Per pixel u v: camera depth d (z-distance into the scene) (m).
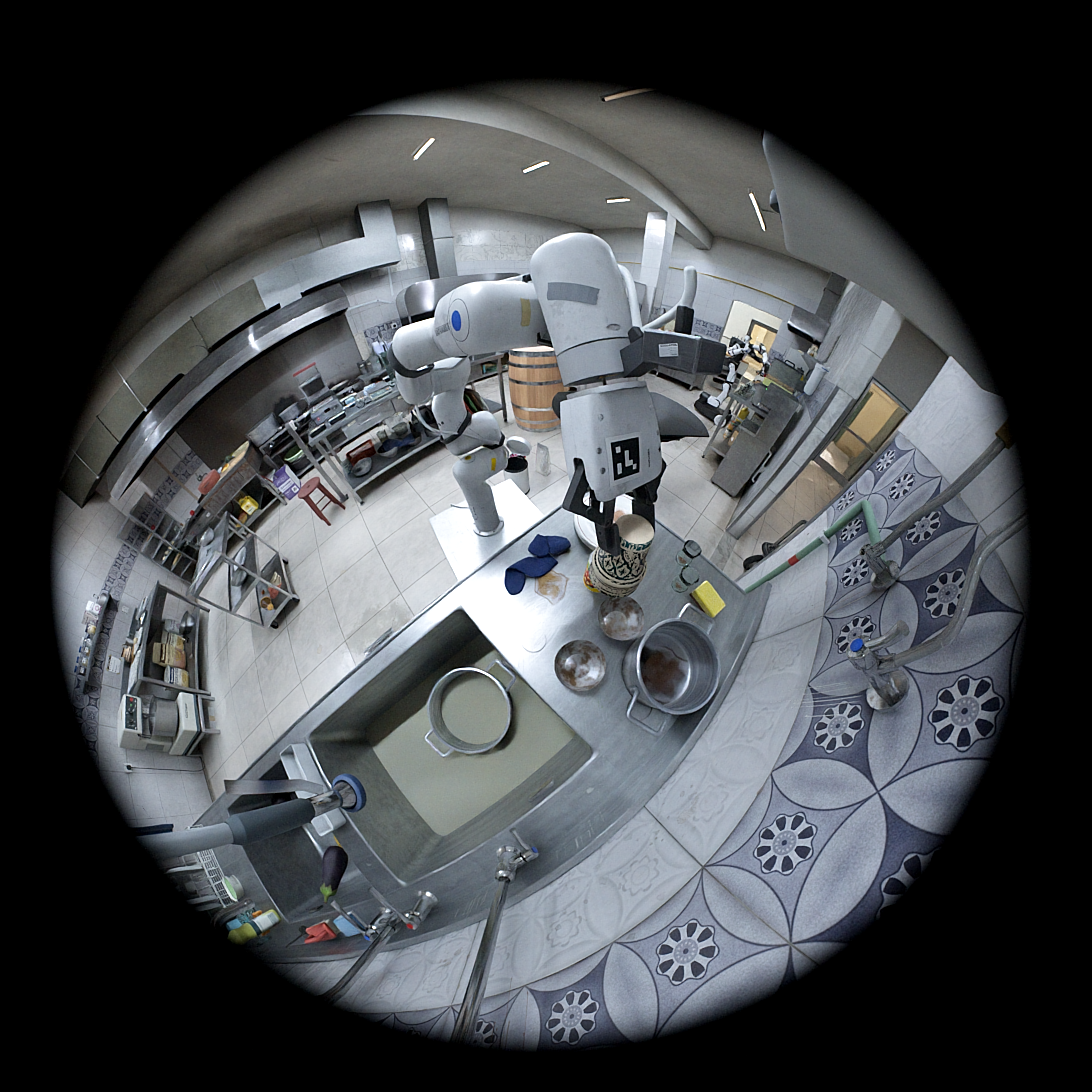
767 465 1.586
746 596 0.584
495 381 3.569
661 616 0.577
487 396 3.193
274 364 1.395
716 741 0.303
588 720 0.462
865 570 0.190
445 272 1.819
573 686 0.484
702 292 2.229
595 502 0.239
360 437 2.866
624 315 0.118
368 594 1.575
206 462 1.274
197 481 1.253
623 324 0.122
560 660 0.519
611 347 0.131
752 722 0.262
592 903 0.136
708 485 2.135
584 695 0.490
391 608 1.523
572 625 0.573
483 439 0.573
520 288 0.131
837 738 0.107
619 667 0.519
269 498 2.367
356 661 1.320
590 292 0.105
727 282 1.772
